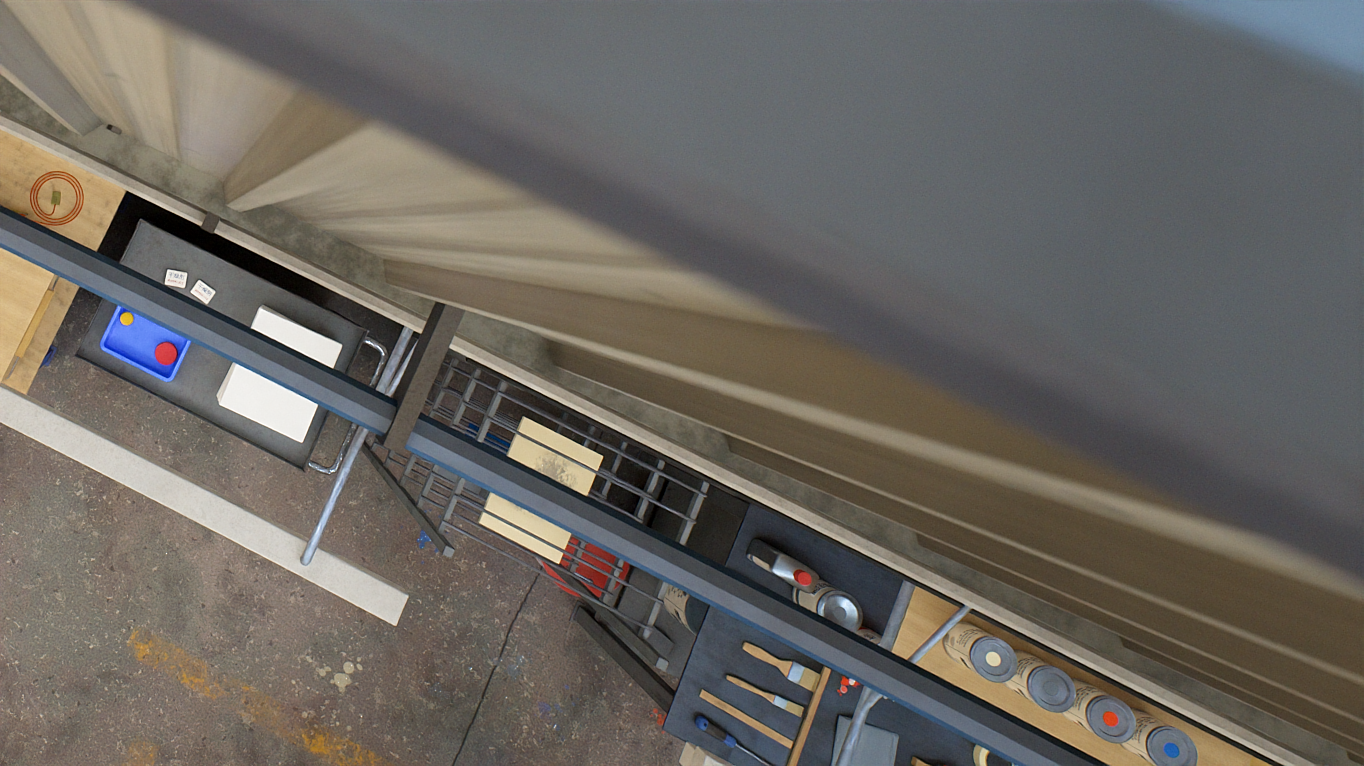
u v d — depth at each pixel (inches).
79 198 140.08
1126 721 108.74
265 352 57.46
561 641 164.04
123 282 57.90
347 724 162.99
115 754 162.77
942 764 131.05
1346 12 6.28
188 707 163.36
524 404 116.26
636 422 65.32
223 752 162.69
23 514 166.39
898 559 64.22
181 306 57.82
